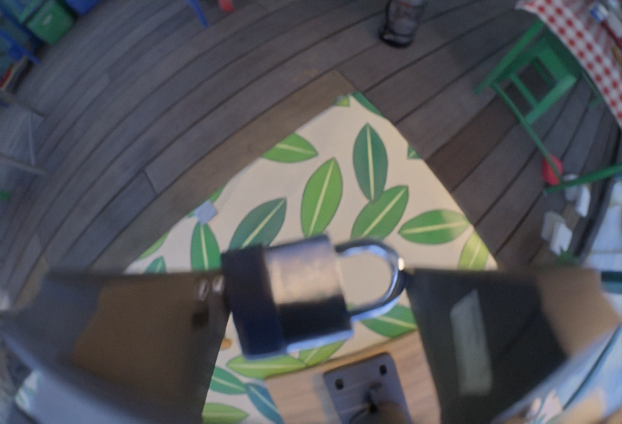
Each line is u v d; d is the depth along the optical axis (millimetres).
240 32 1177
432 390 228
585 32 349
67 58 1267
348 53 1133
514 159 1033
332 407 229
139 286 51
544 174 995
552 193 1002
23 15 752
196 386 69
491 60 1126
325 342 102
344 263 266
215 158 1068
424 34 1154
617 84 337
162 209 1041
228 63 1144
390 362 228
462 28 1167
